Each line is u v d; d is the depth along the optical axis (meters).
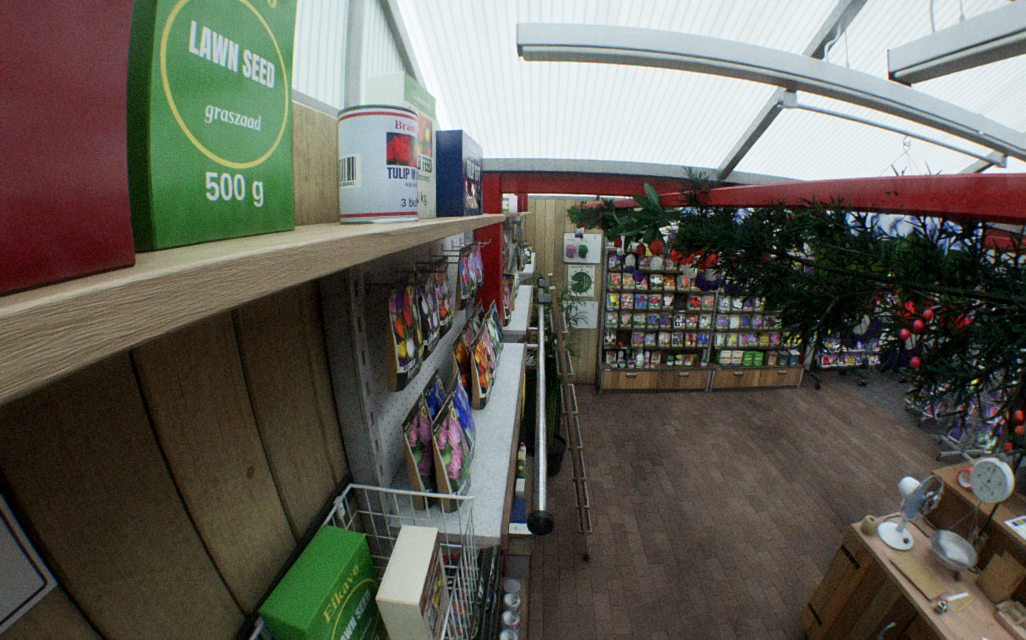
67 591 0.126
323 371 0.497
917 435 3.254
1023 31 0.230
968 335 0.212
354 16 0.540
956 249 0.688
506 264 2.466
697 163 1.311
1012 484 0.779
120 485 0.182
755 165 1.273
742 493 2.869
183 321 0.084
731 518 2.602
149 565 0.190
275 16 0.205
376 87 0.421
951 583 0.906
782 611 1.732
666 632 1.746
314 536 0.418
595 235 4.615
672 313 4.808
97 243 0.071
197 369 0.272
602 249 4.673
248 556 0.305
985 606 0.752
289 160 0.257
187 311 0.086
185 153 0.152
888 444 3.205
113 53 0.064
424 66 0.911
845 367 4.824
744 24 0.704
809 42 0.705
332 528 0.399
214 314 0.097
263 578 0.321
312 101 0.462
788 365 4.736
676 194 0.993
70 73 0.053
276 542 0.356
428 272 0.705
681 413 4.298
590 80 0.958
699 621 1.784
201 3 0.137
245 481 0.321
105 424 0.177
